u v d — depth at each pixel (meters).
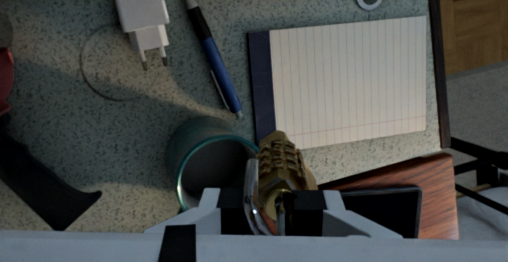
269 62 0.504
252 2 0.491
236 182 0.504
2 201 0.472
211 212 0.135
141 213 0.509
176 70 0.487
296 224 0.139
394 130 0.558
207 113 0.504
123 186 0.498
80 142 0.478
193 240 0.096
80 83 0.467
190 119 0.501
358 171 0.564
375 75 0.537
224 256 0.096
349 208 0.584
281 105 0.517
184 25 0.480
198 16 0.468
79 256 0.096
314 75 0.519
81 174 0.485
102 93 0.474
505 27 1.456
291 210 0.150
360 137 0.549
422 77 0.553
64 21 0.452
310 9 0.508
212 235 0.105
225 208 0.139
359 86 0.535
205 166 0.509
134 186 0.501
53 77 0.459
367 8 0.522
